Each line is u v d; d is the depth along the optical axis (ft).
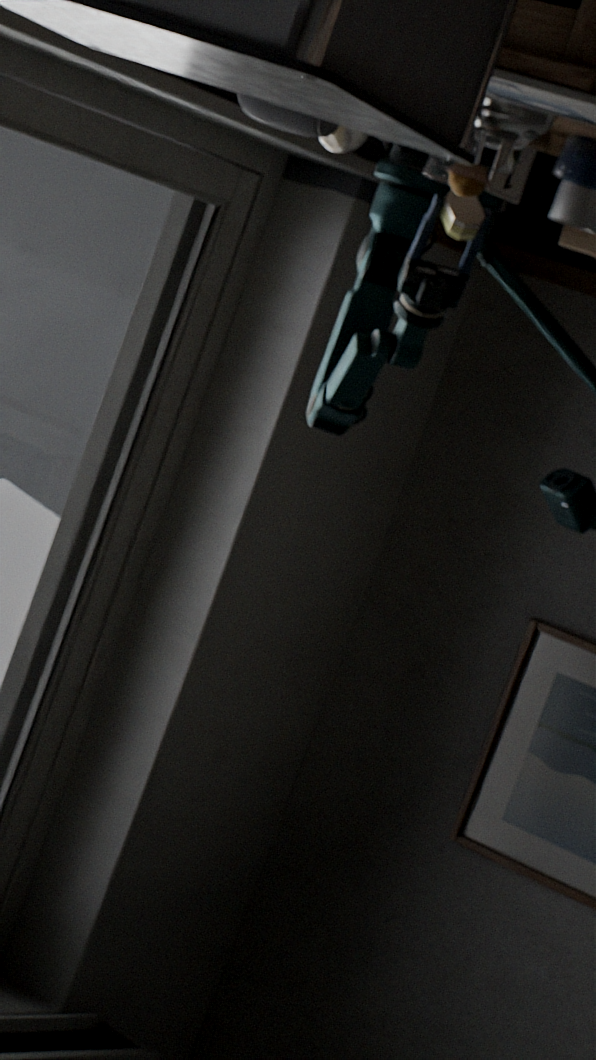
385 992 13.610
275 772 14.172
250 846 14.193
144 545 13.670
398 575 14.200
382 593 14.241
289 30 6.778
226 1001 14.270
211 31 6.884
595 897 12.892
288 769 14.253
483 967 13.256
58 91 12.378
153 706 13.472
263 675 13.854
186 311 13.477
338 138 10.341
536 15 9.325
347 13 6.847
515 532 13.770
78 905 13.487
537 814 13.235
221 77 7.923
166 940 13.875
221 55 7.056
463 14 7.641
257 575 13.585
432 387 14.276
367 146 13.323
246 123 12.454
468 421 14.130
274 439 13.389
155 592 13.639
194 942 14.064
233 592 13.477
